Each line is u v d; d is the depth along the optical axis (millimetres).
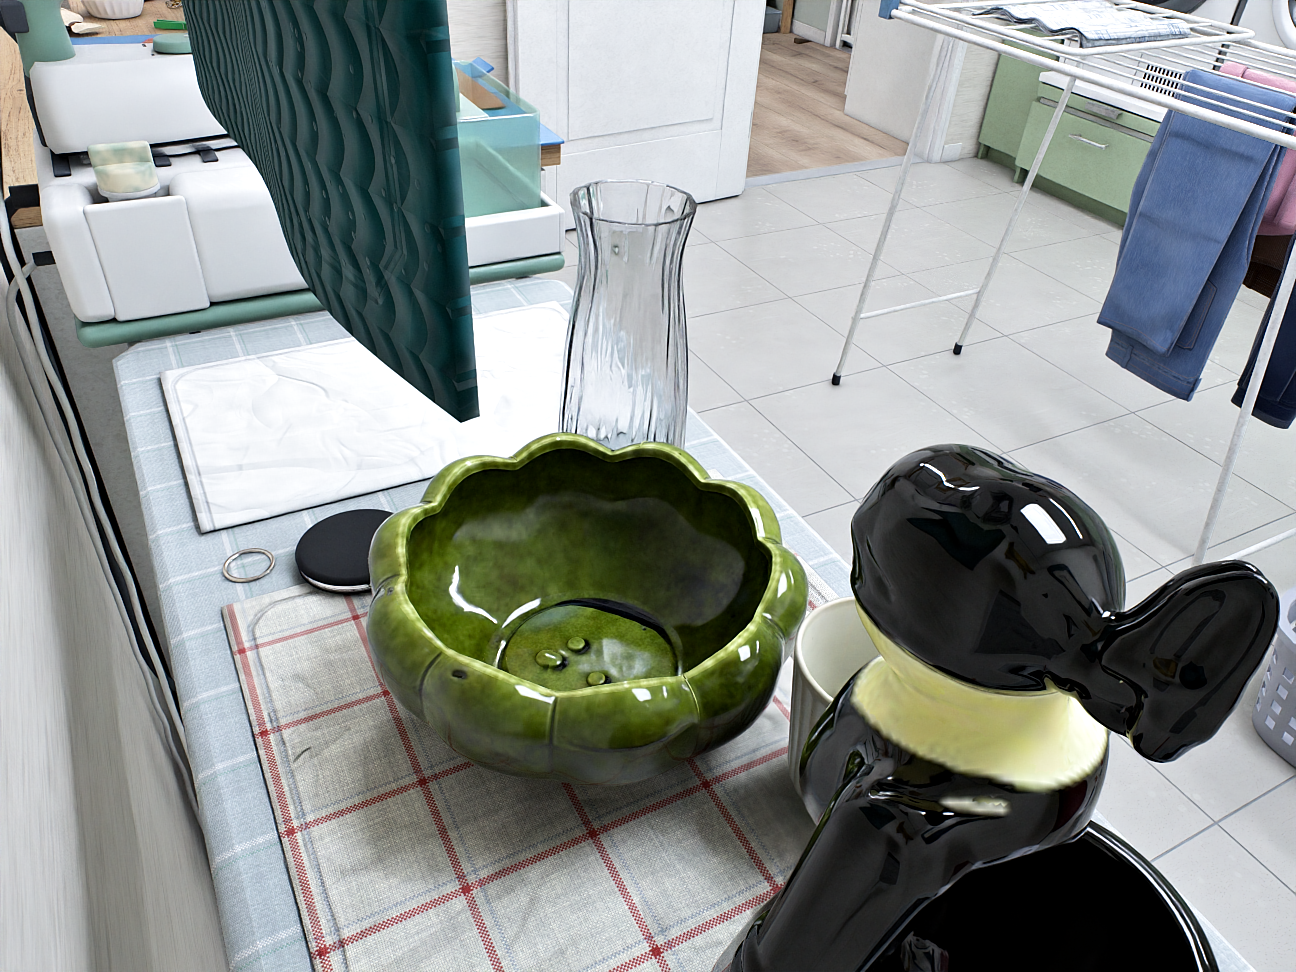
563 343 791
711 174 3489
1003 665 177
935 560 181
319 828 430
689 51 3171
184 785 1324
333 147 104
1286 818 1537
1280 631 1544
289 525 596
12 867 443
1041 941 333
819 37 5706
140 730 1020
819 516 2091
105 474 1172
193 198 749
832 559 598
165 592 547
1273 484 2282
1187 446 2396
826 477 2209
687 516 546
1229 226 1638
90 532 953
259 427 671
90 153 726
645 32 3044
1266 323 1634
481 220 872
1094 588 174
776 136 4240
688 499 543
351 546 563
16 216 981
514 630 521
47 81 745
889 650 199
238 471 630
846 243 3317
